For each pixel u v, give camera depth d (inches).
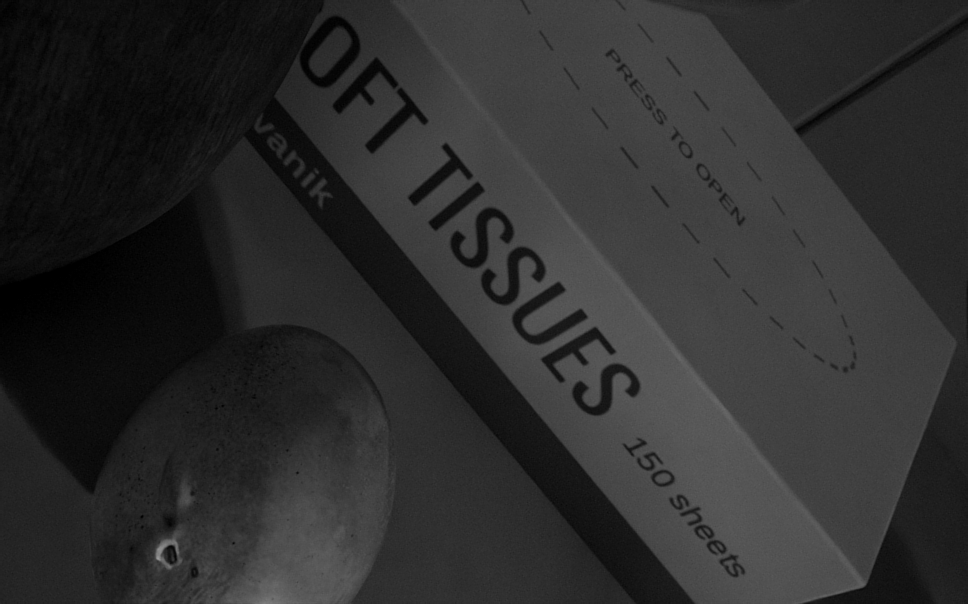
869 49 16.27
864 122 16.85
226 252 11.07
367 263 11.81
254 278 11.15
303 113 11.13
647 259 10.56
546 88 10.68
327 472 7.92
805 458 10.83
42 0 5.50
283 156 11.61
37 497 8.98
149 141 6.85
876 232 17.64
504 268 10.83
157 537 7.49
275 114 11.34
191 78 6.57
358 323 11.73
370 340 11.74
